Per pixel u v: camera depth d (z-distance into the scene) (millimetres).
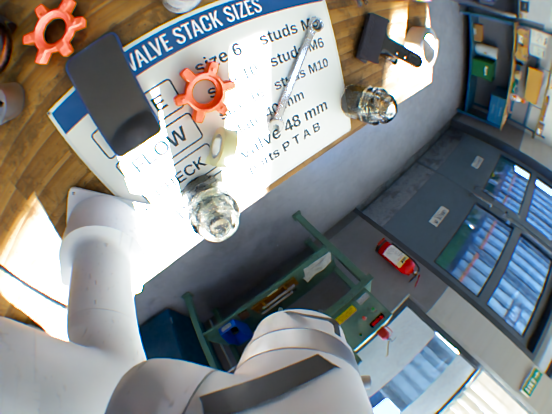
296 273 1560
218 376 71
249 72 274
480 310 1250
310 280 1762
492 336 1055
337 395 64
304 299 1891
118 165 238
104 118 193
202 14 196
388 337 1206
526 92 1674
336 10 279
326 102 374
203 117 252
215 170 328
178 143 274
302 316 152
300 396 63
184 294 1619
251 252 1811
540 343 728
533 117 1871
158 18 173
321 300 1837
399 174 2633
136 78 193
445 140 2801
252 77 280
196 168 308
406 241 2061
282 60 288
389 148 2182
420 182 2474
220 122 292
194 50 219
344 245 2135
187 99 229
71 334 109
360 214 2319
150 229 314
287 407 57
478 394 819
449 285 1512
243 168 355
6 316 157
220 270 1717
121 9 139
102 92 176
